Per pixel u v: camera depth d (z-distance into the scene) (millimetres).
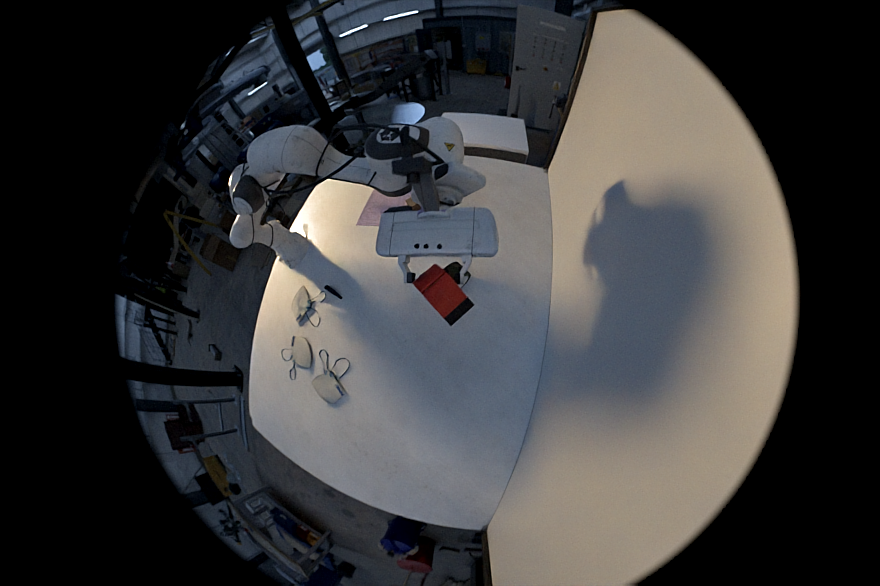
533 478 334
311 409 546
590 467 187
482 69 3198
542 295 625
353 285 668
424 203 253
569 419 318
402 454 503
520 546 172
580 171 432
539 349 580
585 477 182
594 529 81
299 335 627
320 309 651
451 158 262
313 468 465
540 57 883
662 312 161
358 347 607
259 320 654
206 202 2642
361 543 757
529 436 474
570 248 508
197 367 1370
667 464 64
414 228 292
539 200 733
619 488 106
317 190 847
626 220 251
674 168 109
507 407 537
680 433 72
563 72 1001
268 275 1706
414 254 297
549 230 691
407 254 297
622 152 223
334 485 446
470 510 421
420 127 232
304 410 543
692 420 65
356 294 658
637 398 167
